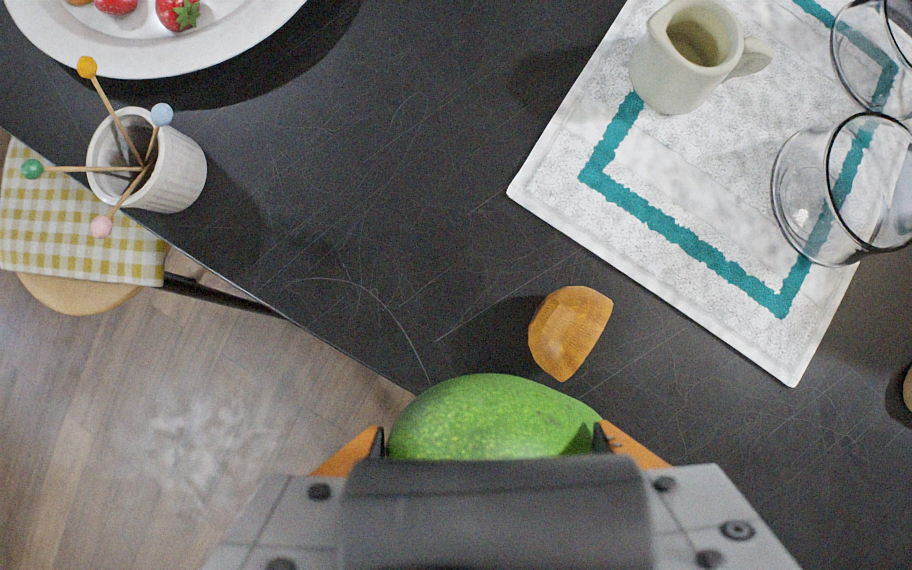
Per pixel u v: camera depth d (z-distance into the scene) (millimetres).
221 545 108
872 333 325
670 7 273
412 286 345
